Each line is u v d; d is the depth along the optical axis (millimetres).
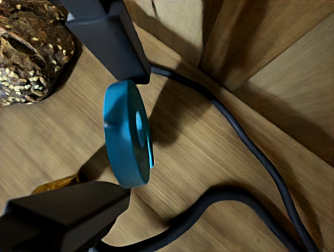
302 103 134
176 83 127
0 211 119
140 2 176
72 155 122
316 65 101
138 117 75
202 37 153
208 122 121
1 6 105
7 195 120
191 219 103
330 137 144
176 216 112
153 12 174
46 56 116
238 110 121
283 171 112
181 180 115
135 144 53
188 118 122
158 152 119
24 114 130
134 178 53
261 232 107
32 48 111
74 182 103
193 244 108
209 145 118
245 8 68
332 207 107
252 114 120
